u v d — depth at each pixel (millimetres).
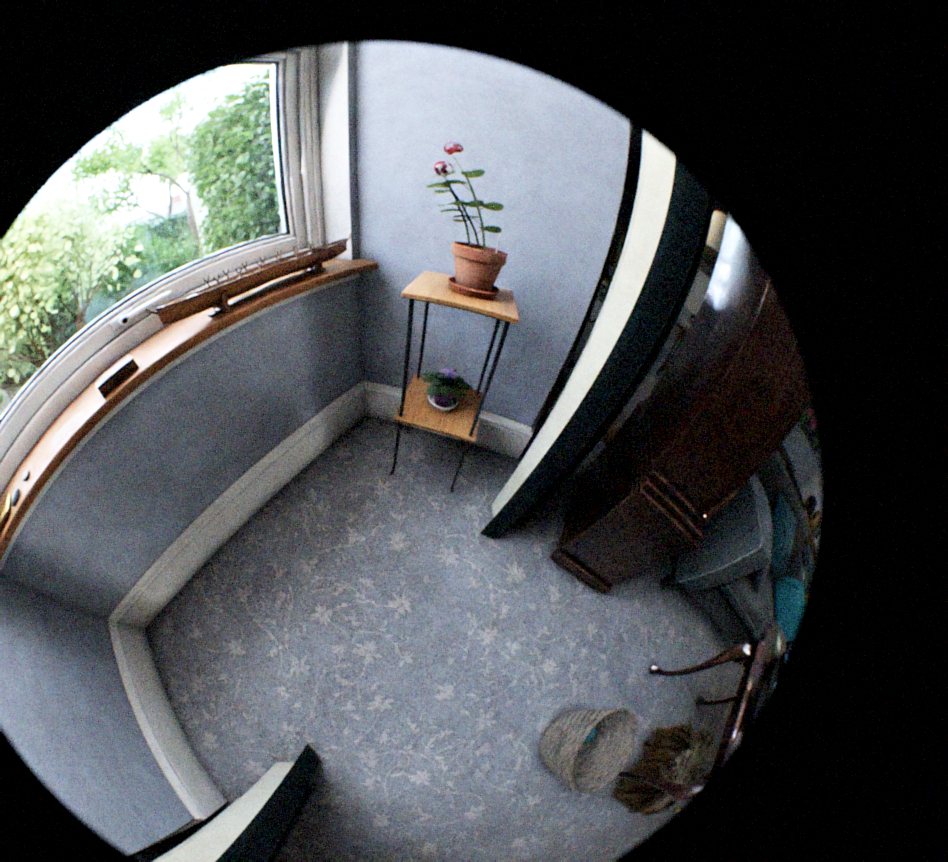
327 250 555
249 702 642
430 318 812
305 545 949
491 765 513
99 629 500
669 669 542
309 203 519
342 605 838
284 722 616
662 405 472
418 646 765
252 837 132
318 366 889
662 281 165
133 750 292
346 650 759
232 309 476
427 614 821
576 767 401
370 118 249
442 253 607
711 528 522
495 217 452
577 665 671
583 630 740
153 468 572
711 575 443
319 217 577
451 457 1158
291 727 608
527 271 551
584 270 459
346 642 773
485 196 407
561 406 557
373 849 319
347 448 1183
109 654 481
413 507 1031
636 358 291
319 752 565
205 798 338
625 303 281
